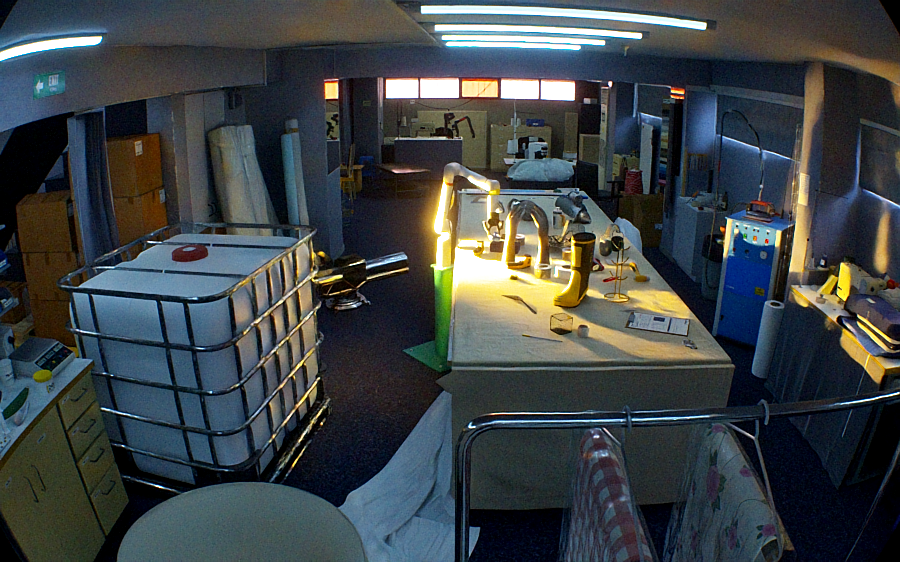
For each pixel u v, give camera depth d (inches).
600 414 36.54
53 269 174.59
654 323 122.44
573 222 202.15
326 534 30.65
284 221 259.62
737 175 233.99
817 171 142.43
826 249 147.28
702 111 251.61
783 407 36.08
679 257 262.09
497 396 107.37
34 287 176.81
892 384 102.23
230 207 208.20
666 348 111.67
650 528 110.30
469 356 109.65
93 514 92.52
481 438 110.23
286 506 30.66
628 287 143.92
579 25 128.53
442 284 176.70
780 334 153.25
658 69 252.96
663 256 283.76
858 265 145.16
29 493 71.78
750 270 177.97
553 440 110.03
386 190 433.46
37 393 84.46
